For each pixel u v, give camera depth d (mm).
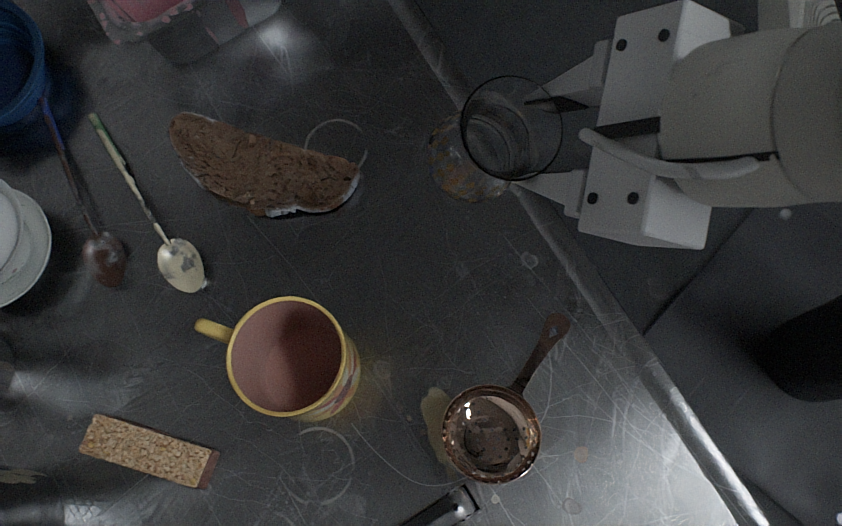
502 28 1739
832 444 1463
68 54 782
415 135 730
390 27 759
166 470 661
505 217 703
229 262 715
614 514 636
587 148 1655
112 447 669
